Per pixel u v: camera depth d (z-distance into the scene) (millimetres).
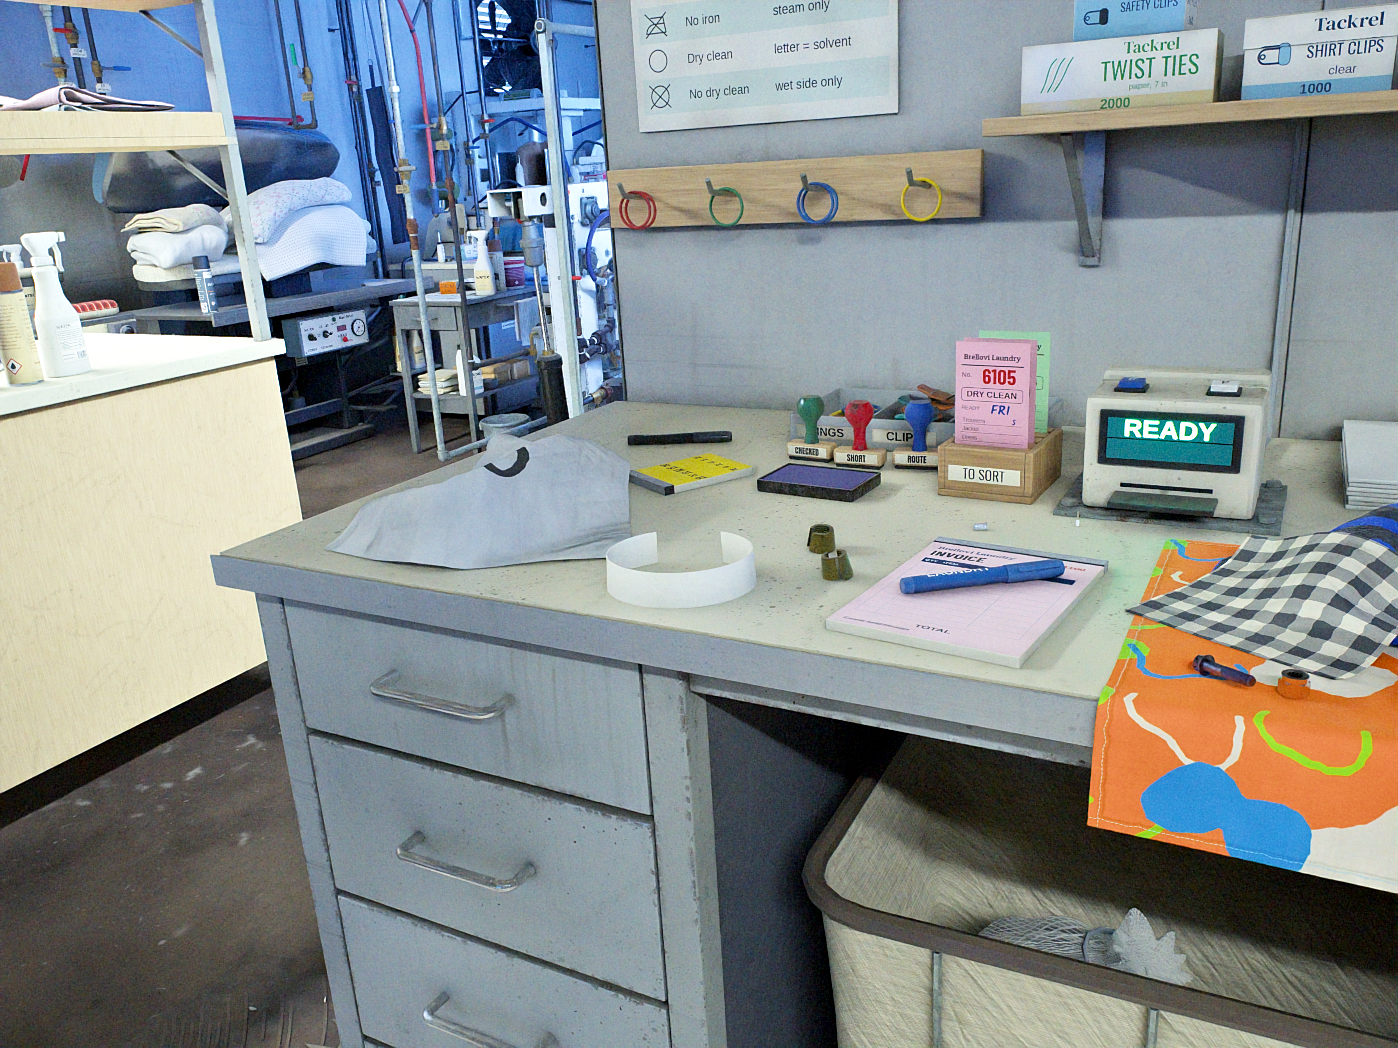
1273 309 1278
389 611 1024
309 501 4665
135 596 2434
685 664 878
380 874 1203
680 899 1001
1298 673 715
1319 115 1033
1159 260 1319
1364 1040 829
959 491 1158
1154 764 711
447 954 1188
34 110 2266
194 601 2566
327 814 1217
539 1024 1149
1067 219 1354
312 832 1240
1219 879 1335
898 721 850
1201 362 1330
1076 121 1131
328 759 1187
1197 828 710
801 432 1398
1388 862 661
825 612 891
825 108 1451
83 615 2334
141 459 2415
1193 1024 897
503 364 5401
